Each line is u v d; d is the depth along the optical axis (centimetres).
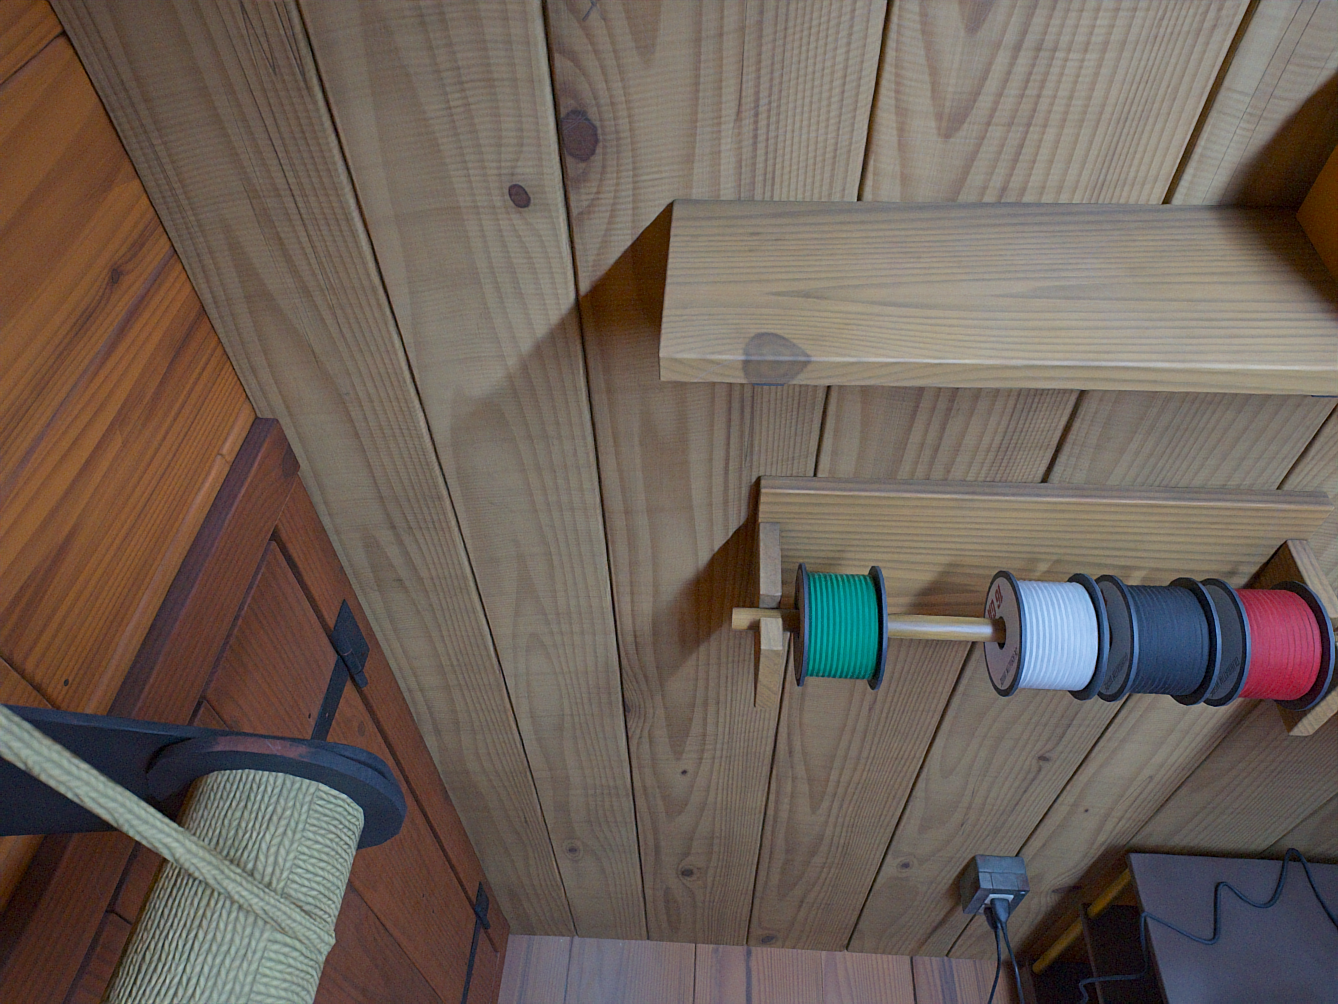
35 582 52.1
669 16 50.3
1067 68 51.3
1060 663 70.2
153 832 26.5
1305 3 48.5
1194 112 52.7
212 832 34.1
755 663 77.3
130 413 59.9
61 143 53.2
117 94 55.5
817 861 141.8
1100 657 69.6
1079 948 165.6
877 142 55.0
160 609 63.3
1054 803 122.4
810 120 54.2
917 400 70.0
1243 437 71.2
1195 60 50.6
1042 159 55.3
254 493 71.9
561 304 65.0
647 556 86.5
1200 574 81.0
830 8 49.6
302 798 35.5
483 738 116.8
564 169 57.7
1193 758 110.2
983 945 167.3
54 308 52.9
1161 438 71.7
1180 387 48.4
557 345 67.8
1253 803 118.4
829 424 72.3
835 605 71.0
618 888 155.8
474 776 125.4
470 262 62.9
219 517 68.5
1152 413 69.8
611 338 67.0
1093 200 57.1
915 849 136.0
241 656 71.0
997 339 48.8
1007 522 77.2
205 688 67.0
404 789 109.8
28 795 40.5
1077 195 56.9
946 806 124.3
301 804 35.4
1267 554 78.5
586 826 136.6
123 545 59.6
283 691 78.1
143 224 60.7
